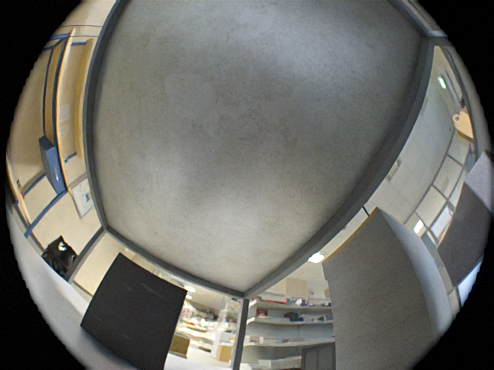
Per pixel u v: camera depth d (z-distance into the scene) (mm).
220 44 312
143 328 214
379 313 279
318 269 4233
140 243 842
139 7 193
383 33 188
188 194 570
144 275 344
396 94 291
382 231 474
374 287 377
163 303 308
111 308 201
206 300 6964
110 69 328
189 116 426
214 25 278
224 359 1723
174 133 457
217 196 558
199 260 802
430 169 2116
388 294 297
